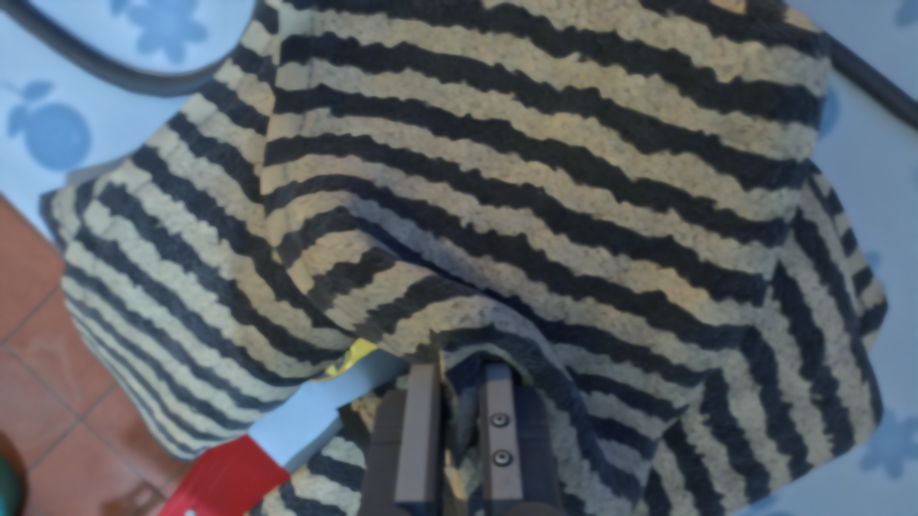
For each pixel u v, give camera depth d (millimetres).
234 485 1100
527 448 112
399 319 128
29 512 1117
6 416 1097
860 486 191
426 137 148
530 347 119
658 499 169
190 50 176
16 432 1101
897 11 176
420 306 121
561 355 148
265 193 146
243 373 158
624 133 130
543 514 94
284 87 149
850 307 151
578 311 143
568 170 137
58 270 1069
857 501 192
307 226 133
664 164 128
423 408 117
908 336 186
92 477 1110
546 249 140
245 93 165
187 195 158
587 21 126
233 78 166
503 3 133
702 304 135
